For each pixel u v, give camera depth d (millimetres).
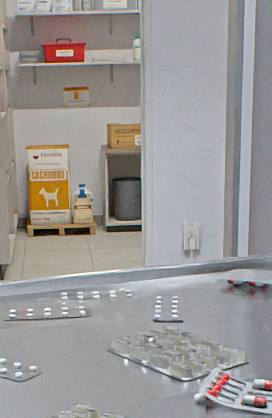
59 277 1119
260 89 2243
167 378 783
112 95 6358
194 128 3634
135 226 6354
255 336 898
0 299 1076
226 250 2536
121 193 6283
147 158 3661
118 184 6269
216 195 3736
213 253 3821
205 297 1057
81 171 6526
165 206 3735
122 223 6289
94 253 5639
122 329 935
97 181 6559
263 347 862
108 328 940
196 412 705
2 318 991
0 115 4659
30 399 743
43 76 6279
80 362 833
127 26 6207
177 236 3783
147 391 753
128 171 6543
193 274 1176
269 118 2166
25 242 6064
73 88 6321
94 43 6229
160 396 740
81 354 857
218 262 1189
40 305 1042
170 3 3464
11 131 6372
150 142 3640
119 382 777
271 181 2175
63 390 761
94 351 865
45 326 951
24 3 5914
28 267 5284
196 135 3645
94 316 988
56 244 5966
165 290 1097
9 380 790
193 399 732
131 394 747
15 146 6429
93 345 883
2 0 6071
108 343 888
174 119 3616
